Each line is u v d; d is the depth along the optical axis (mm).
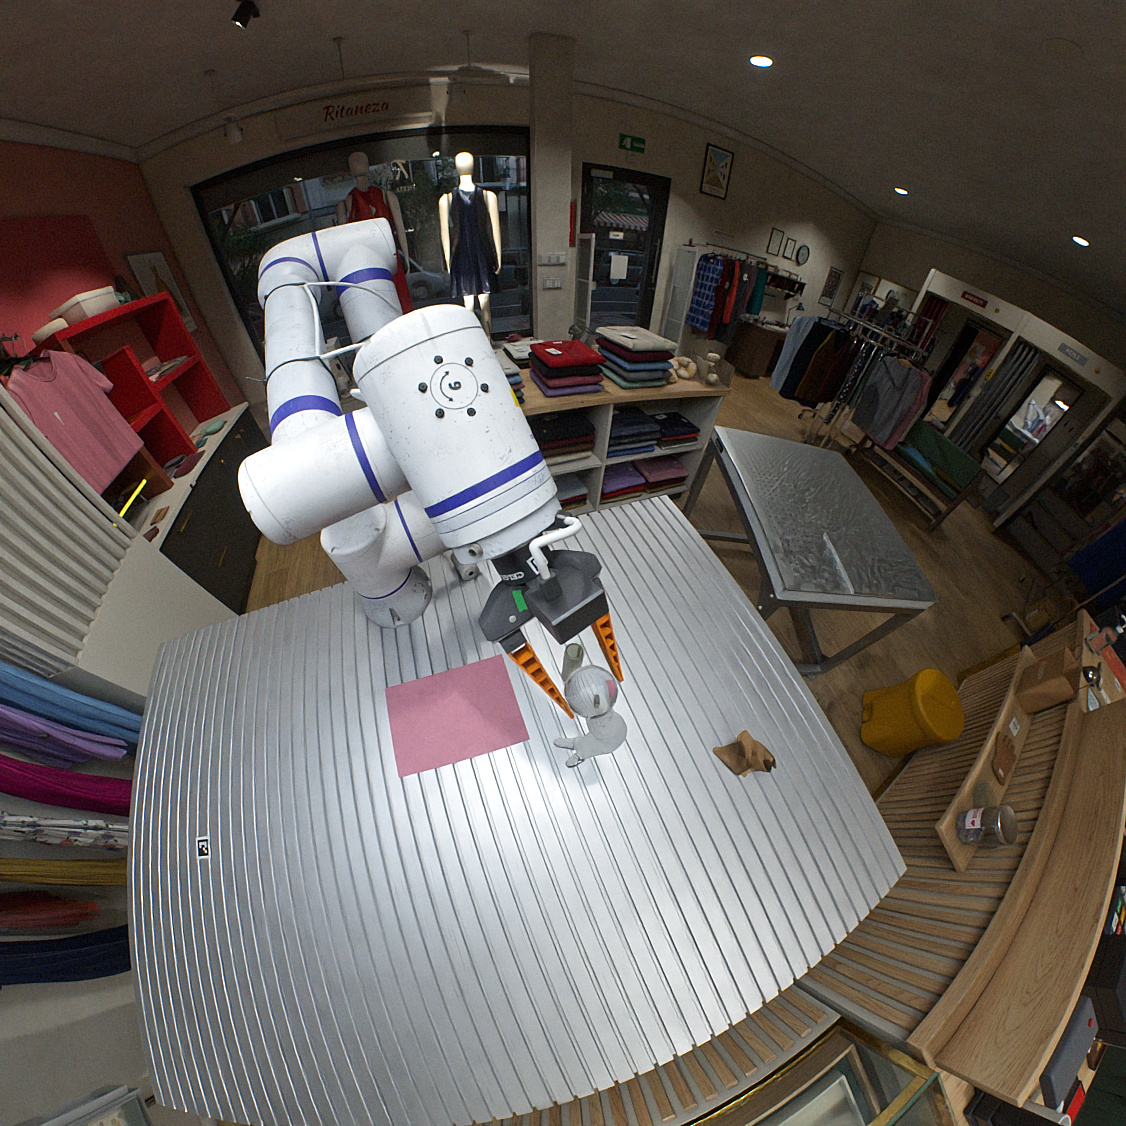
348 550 574
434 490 201
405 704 673
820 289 3348
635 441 1632
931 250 1981
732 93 1026
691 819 530
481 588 862
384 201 1524
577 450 1609
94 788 433
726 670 720
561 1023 305
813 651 1375
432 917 420
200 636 740
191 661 688
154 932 264
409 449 190
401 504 651
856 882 401
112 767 690
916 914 338
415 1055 247
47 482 440
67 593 512
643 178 2017
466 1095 205
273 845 458
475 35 656
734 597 844
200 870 387
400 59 760
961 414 2175
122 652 677
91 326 597
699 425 1776
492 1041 279
